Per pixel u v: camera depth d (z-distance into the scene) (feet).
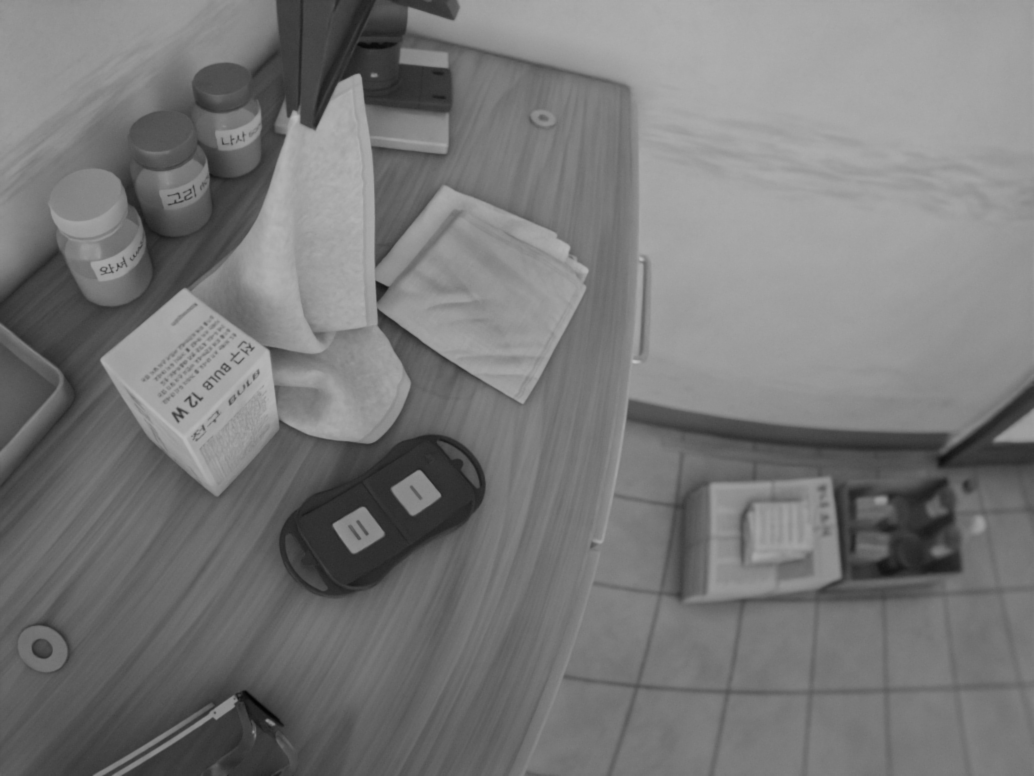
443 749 0.323
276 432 0.928
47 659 0.426
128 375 0.712
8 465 0.750
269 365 0.789
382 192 1.593
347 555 0.656
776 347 2.143
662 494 2.318
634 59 2.051
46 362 0.945
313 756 0.325
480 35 2.351
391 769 0.296
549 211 1.493
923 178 1.480
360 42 1.909
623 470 2.555
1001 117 1.182
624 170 1.626
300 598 0.614
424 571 0.656
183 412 0.665
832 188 1.754
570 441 0.868
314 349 1.026
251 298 0.919
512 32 2.273
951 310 1.464
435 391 1.015
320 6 0.742
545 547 0.667
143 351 0.755
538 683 0.414
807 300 1.966
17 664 0.401
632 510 2.274
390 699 0.425
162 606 0.577
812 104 1.710
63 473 0.793
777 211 1.930
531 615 0.544
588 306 1.181
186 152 1.333
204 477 0.728
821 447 2.163
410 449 0.851
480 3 2.292
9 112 1.151
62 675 0.407
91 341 1.096
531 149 1.750
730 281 2.169
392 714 0.397
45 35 1.218
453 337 1.110
